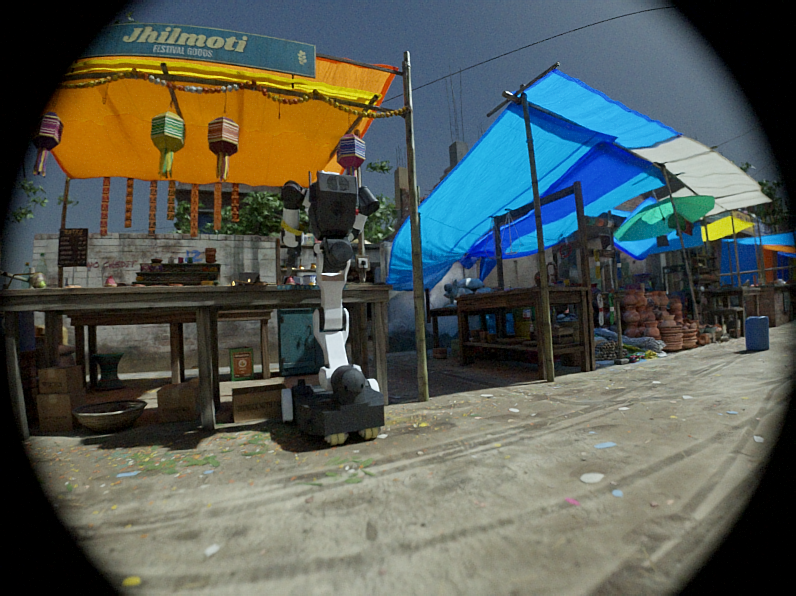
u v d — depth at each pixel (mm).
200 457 1494
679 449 1268
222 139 1955
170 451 1558
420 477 1263
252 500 1114
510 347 3348
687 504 878
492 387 2786
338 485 1224
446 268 6521
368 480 1257
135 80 1994
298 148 3398
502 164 3973
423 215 5125
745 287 4985
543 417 1901
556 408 2059
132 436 1764
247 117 2677
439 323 6492
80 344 3015
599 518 892
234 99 2378
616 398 2161
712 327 4486
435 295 6496
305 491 1179
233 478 1290
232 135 2011
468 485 1171
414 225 2481
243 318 3642
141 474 1281
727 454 1133
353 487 1205
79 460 1362
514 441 1568
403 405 2350
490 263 6896
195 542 856
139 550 790
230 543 865
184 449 1591
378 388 2187
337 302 2030
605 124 3448
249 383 3498
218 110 2516
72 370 1904
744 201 5903
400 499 1107
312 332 3993
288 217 1955
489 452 1457
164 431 1875
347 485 1222
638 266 10370
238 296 1999
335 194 1840
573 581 669
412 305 6288
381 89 2803
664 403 1930
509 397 2419
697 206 5241
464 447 1543
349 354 6133
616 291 3522
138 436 1769
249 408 2102
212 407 1926
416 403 2387
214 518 989
